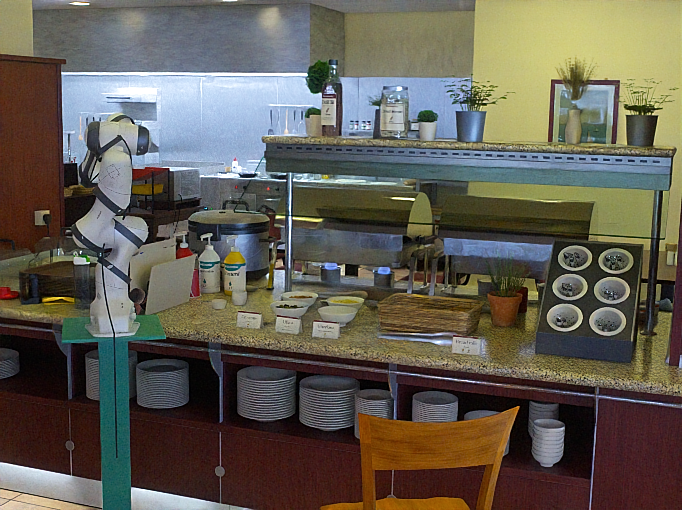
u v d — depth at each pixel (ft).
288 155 12.216
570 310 10.538
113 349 10.732
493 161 11.297
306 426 11.836
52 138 16.055
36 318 11.954
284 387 11.713
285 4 32.463
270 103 36.854
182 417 12.076
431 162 11.566
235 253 13.234
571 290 10.480
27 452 13.112
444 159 11.503
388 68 35.022
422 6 32.536
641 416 10.092
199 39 33.755
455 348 10.392
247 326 11.366
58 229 16.395
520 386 10.226
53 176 16.158
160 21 34.238
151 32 34.392
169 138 38.637
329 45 34.027
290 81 36.433
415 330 11.258
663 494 10.125
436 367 10.184
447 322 11.066
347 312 11.759
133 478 12.538
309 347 10.672
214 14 33.449
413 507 9.893
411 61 34.681
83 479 13.163
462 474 10.900
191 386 13.419
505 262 12.696
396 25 34.686
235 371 12.179
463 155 11.470
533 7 23.055
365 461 8.223
